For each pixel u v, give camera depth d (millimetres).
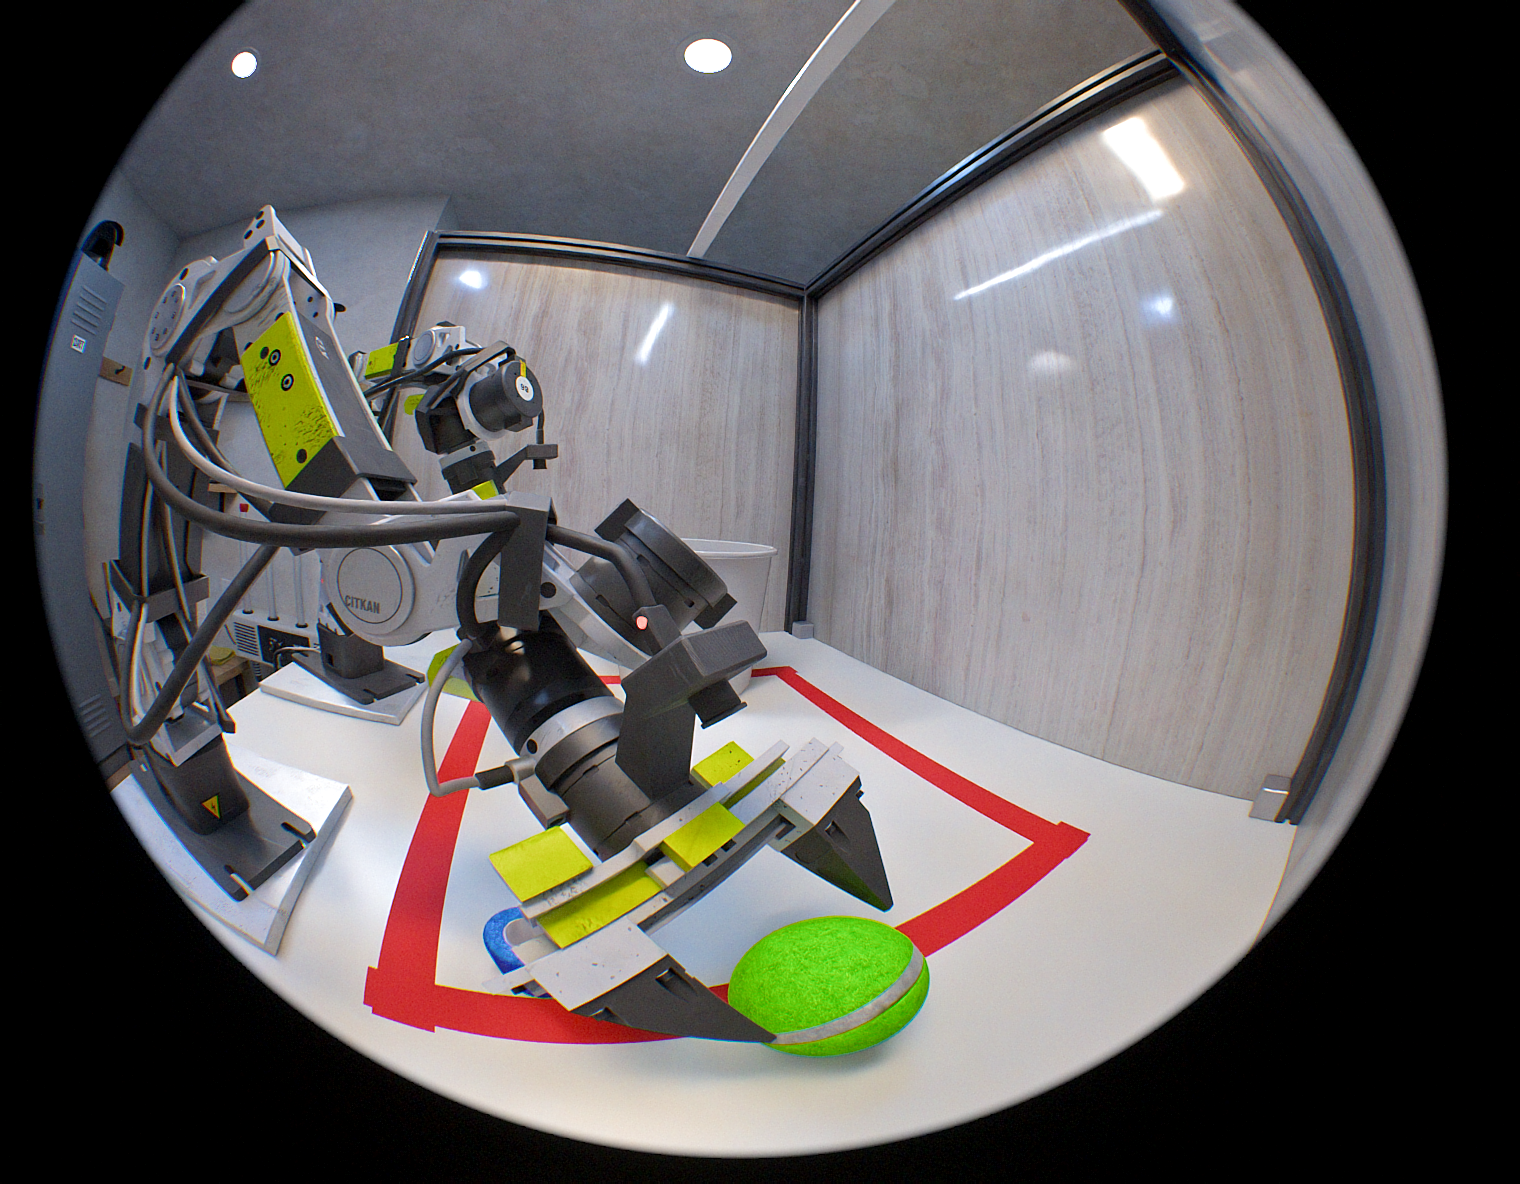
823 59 387
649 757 129
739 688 632
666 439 981
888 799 346
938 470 686
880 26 588
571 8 523
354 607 124
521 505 149
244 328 108
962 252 625
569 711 154
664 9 574
